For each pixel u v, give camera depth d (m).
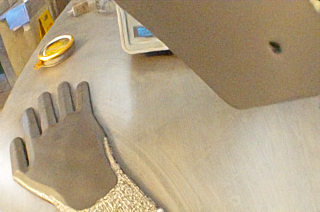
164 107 0.246
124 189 0.171
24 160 0.200
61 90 0.278
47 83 0.315
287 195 0.151
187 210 0.162
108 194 0.168
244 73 0.052
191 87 0.265
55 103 0.275
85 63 0.338
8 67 1.501
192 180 0.180
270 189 0.160
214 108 0.236
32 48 1.915
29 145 0.214
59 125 0.230
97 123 0.229
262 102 0.055
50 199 0.169
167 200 0.170
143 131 0.225
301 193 0.148
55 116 0.248
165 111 0.242
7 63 1.475
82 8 0.534
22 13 1.283
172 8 0.053
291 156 0.177
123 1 0.071
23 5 1.245
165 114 0.238
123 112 0.248
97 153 0.198
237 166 0.183
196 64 0.071
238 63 0.051
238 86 0.060
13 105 0.289
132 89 0.275
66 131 0.222
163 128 0.225
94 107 0.260
